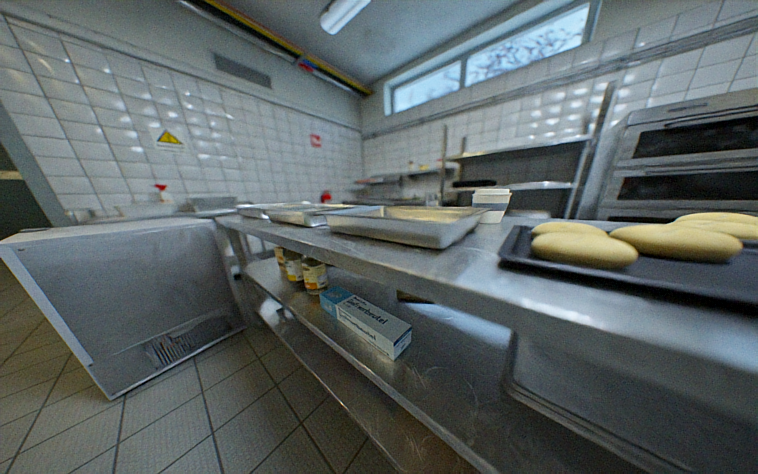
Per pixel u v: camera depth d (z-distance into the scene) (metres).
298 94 2.199
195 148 1.629
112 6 1.226
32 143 1.109
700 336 0.109
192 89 1.556
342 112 2.700
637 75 1.334
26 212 2.850
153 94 1.410
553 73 1.580
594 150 1.173
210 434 0.597
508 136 1.877
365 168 3.186
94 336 0.646
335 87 2.548
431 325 0.506
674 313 0.129
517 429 0.281
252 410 0.661
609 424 0.263
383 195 2.479
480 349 0.425
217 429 0.609
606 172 1.209
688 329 0.114
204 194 1.724
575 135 1.594
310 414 0.644
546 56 1.575
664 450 0.235
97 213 1.315
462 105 2.015
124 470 0.522
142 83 1.365
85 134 1.231
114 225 0.817
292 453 0.547
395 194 2.669
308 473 0.507
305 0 1.521
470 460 0.263
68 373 0.823
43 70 1.097
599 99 1.465
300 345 0.753
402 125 2.557
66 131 1.181
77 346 0.621
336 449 0.553
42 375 0.816
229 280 0.964
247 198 1.988
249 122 1.888
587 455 0.252
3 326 1.150
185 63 1.506
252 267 0.960
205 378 0.783
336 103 2.601
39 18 1.047
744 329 0.113
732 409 0.096
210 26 1.573
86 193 1.270
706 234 0.206
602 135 1.485
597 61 1.424
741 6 1.068
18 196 2.786
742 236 0.256
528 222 0.504
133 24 1.296
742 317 0.123
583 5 1.502
